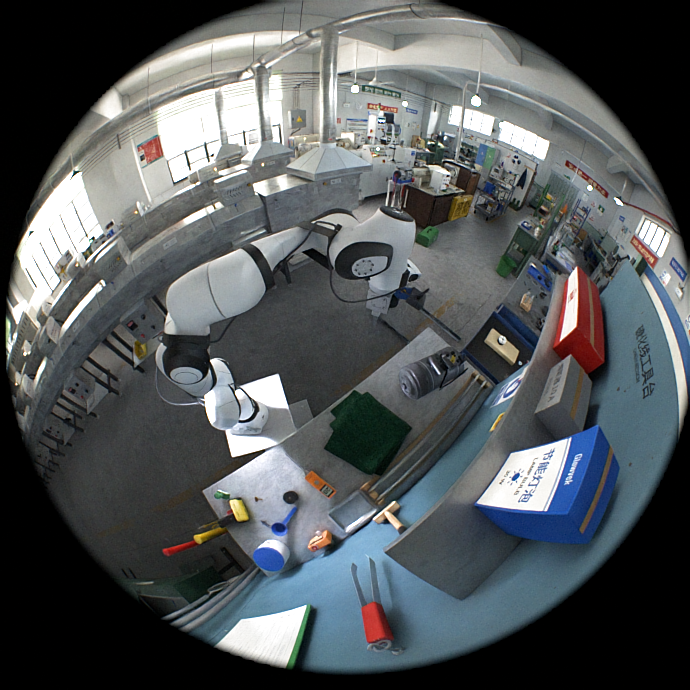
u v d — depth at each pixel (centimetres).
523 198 465.2
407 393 76.8
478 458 18.5
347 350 192.7
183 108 168.4
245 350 188.5
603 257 293.5
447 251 290.0
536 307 118.9
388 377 89.5
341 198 186.6
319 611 14.1
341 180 169.9
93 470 76.2
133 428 128.2
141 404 144.6
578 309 23.0
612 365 16.4
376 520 46.9
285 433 86.5
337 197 182.8
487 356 105.3
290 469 67.1
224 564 75.5
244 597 22.0
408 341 199.6
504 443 19.0
